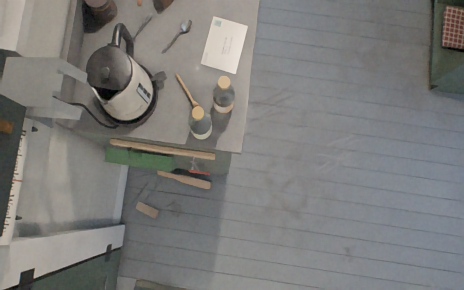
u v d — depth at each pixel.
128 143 1.304
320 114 2.115
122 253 2.030
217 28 1.229
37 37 1.001
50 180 1.174
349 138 2.099
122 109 1.078
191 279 2.013
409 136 2.099
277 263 2.021
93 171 1.554
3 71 0.873
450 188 2.065
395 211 2.051
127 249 2.032
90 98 1.205
